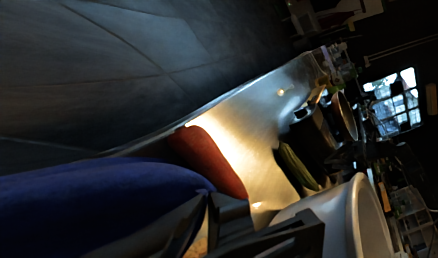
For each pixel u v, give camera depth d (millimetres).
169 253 74
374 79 3567
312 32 2842
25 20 415
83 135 401
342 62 2533
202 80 774
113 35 499
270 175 287
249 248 60
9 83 374
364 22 2962
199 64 777
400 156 348
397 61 3519
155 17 617
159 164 107
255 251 62
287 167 351
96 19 487
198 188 108
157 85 554
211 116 204
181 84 649
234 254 55
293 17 2306
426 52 3560
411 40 3343
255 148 275
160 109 542
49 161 369
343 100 742
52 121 384
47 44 417
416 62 3633
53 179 84
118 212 89
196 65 756
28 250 82
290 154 340
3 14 403
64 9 456
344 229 165
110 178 88
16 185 80
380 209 347
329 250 148
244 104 284
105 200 85
